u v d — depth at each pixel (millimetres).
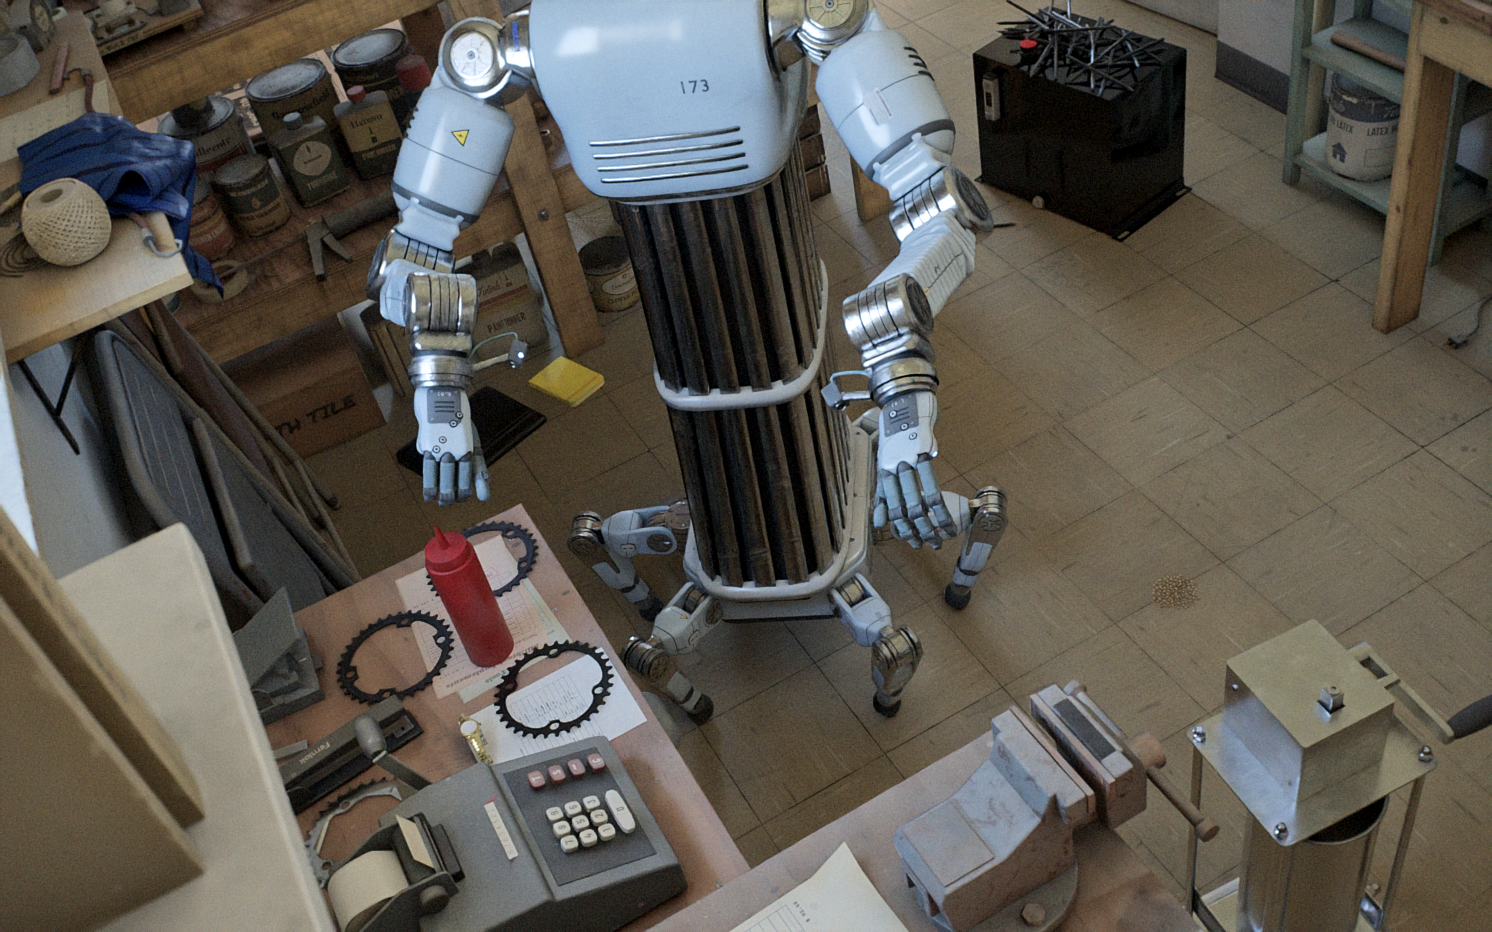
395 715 1588
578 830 1382
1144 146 3132
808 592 2223
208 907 384
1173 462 2690
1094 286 3100
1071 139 3130
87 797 358
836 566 2236
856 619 2215
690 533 2368
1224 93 3551
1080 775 1169
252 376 3095
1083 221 3249
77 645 356
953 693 2398
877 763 2325
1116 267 3133
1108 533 2592
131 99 2512
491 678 1657
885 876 1212
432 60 3283
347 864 1338
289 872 387
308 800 1568
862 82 1644
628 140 1756
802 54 1744
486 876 1338
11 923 368
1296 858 1623
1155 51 3073
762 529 2179
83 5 2724
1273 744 1563
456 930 1305
